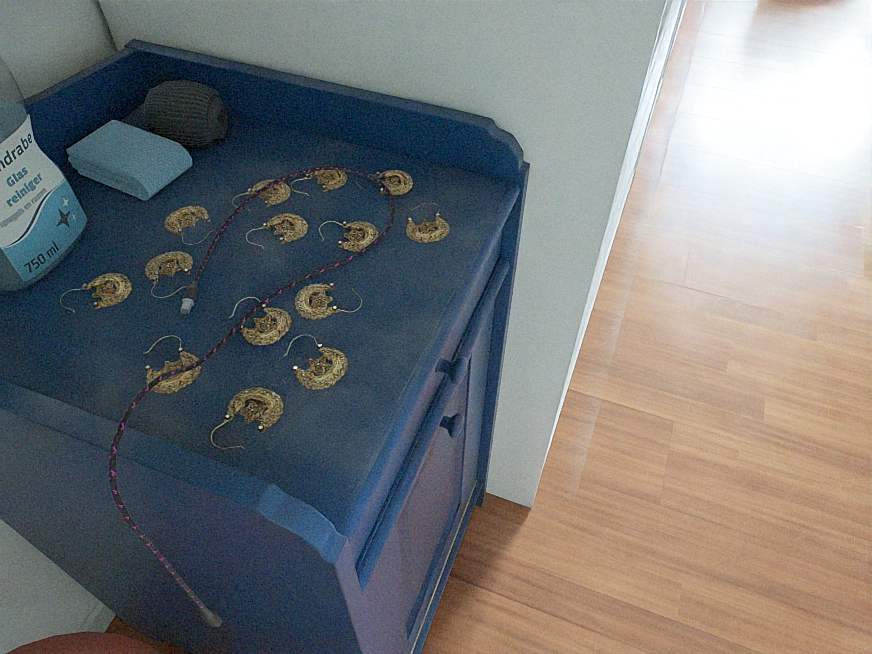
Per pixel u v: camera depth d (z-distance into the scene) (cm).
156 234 58.0
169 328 50.9
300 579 42.9
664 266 159.0
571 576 110.1
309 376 47.5
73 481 46.3
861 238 166.0
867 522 116.6
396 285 54.0
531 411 95.9
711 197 176.5
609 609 106.7
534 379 90.0
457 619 105.5
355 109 64.0
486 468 107.0
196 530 43.6
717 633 104.3
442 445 72.9
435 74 61.5
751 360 140.3
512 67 58.1
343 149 66.5
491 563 111.5
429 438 56.8
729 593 108.4
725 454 125.4
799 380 136.9
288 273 54.9
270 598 50.4
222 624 67.8
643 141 179.8
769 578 110.0
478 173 64.0
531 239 71.9
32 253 52.1
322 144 67.1
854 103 207.9
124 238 57.6
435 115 61.1
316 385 47.0
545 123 61.0
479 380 82.3
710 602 107.4
